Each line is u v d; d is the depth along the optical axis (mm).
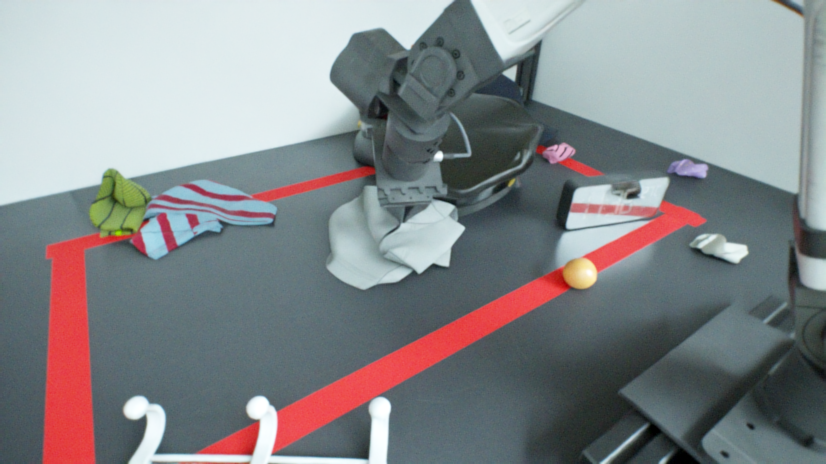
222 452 366
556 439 381
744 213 711
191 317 494
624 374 440
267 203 686
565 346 469
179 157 804
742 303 531
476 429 388
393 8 898
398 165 453
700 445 324
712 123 851
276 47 807
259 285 541
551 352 462
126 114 726
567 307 520
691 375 385
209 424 386
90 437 374
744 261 603
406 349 461
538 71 1162
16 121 652
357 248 587
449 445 375
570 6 293
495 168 622
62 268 561
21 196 699
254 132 859
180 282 543
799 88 727
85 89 680
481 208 673
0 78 620
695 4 816
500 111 706
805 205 273
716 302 532
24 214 666
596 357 458
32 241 609
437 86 343
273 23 785
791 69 728
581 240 637
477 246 620
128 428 382
